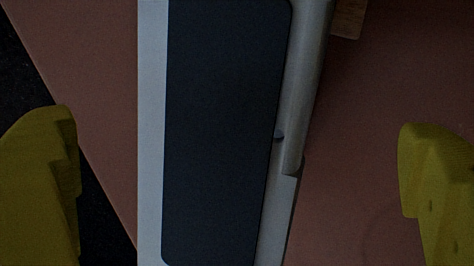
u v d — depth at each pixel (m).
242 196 0.127
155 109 0.121
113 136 0.204
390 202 0.195
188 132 0.121
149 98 0.120
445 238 0.090
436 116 0.173
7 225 0.075
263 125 0.116
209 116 0.118
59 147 0.088
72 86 0.195
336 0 0.128
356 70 0.170
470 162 0.089
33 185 0.081
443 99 0.169
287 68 0.110
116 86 0.191
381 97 0.173
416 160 0.096
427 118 0.174
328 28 0.125
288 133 0.118
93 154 0.210
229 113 0.116
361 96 0.174
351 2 0.128
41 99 1.640
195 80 0.114
